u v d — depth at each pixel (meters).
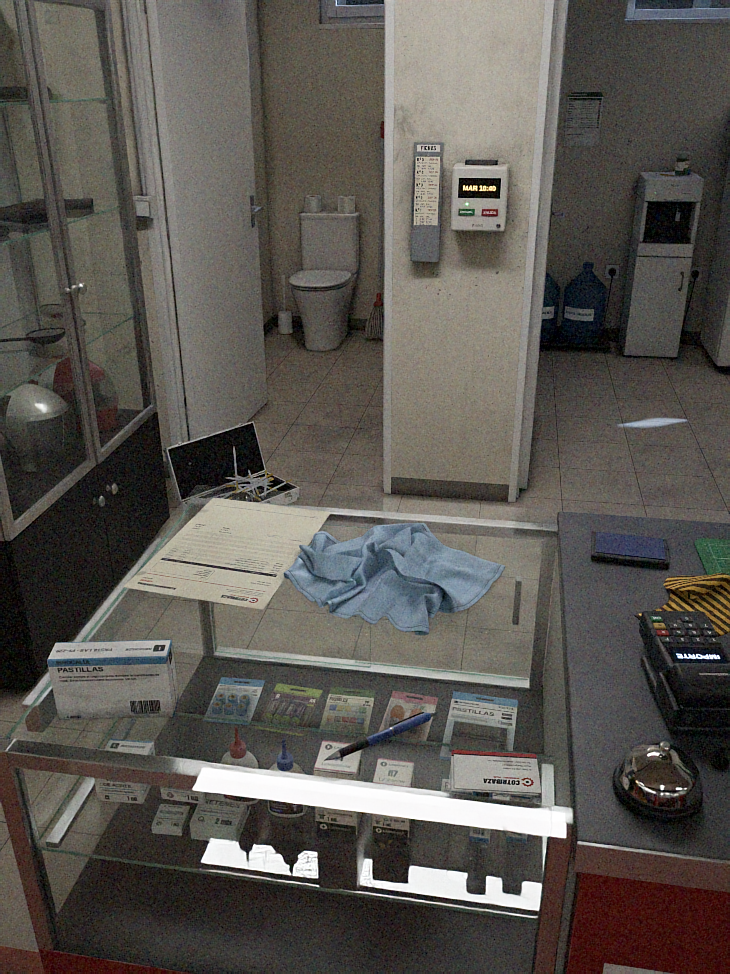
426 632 1.105
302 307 5.401
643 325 5.298
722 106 5.066
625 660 1.054
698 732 0.927
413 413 3.485
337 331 5.574
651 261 5.132
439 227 3.105
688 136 5.163
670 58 5.008
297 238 5.826
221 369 4.022
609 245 5.503
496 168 2.930
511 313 3.245
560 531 1.353
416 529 1.311
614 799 0.852
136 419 2.977
